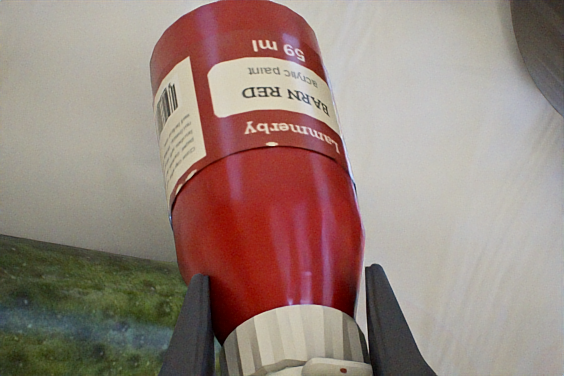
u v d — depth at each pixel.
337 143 0.316
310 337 0.285
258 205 0.297
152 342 0.424
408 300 0.521
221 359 0.293
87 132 0.432
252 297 0.291
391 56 0.458
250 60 0.320
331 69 0.453
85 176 0.441
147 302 0.428
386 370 0.272
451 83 0.473
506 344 0.553
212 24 0.328
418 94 0.471
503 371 0.561
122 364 0.419
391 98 0.468
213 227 0.299
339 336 0.287
